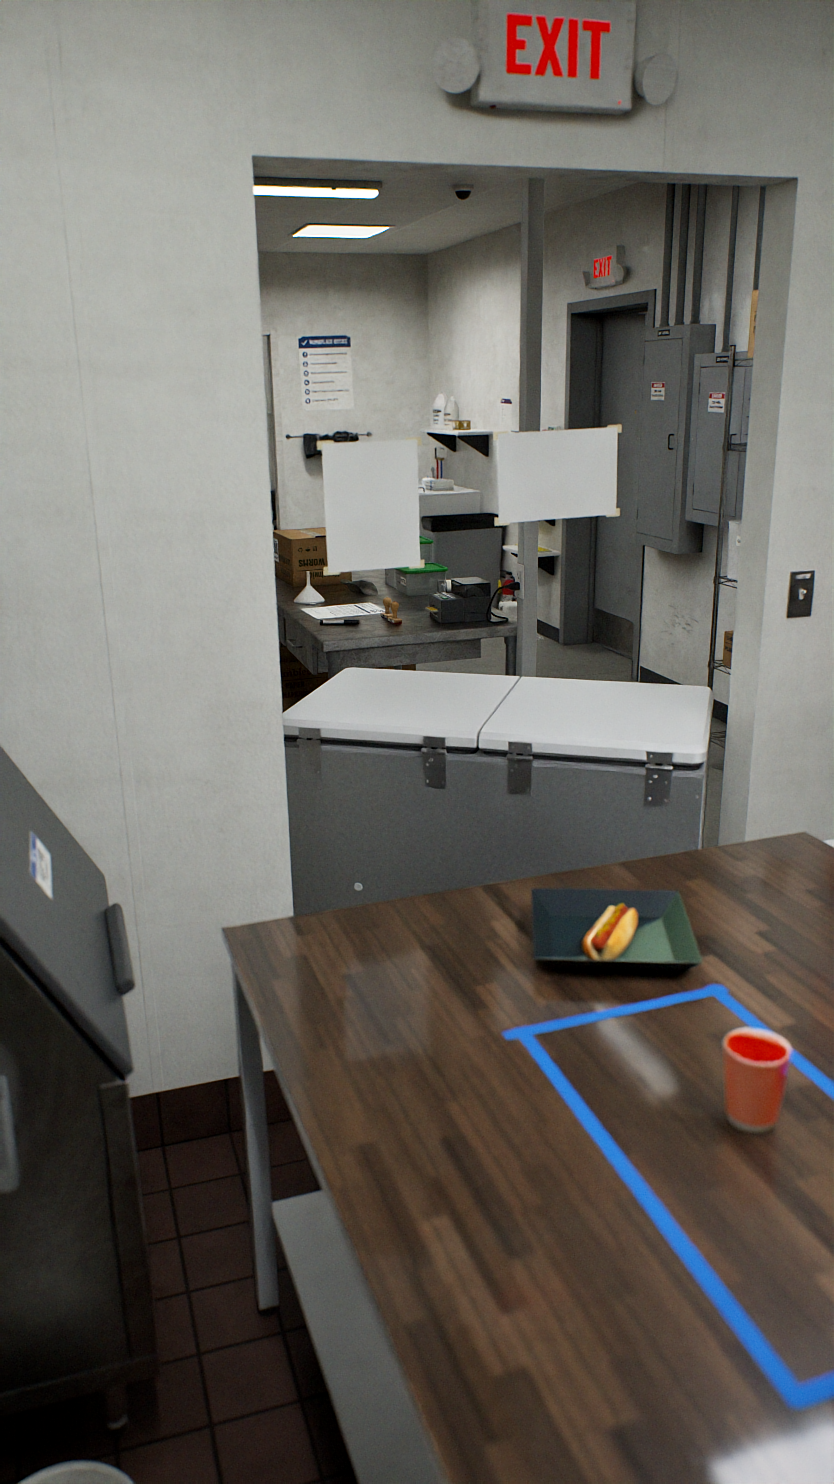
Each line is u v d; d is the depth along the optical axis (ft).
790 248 8.228
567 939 6.209
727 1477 3.162
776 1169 4.387
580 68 7.226
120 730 7.727
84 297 6.886
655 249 19.687
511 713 9.792
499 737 9.253
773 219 8.376
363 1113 4.769
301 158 7.060
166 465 7.316
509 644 13.061
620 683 10.693
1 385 6.887
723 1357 3.550
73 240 6.778
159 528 7.417
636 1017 5.448
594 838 9.276
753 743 9.377
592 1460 3.219
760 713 9.311
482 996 5.660
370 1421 5.543
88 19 6.476
